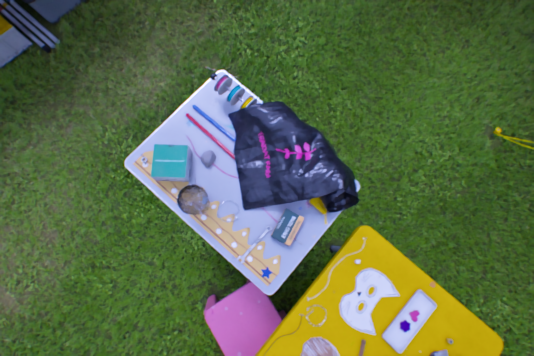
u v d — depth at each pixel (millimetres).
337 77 1739
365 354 981
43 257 1438
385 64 1777
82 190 1514
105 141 1559
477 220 1619
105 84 1625
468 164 1677
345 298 1012
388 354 986
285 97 1691
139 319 1409
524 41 1861
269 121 881
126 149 1561
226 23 1761
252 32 1730
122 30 1710
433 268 1551
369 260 1044
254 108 888
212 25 1724
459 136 1688
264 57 1711
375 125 1677
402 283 1035
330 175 854
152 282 1447
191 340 1407
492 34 1852
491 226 1617
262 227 925
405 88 1754
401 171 1619
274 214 935
